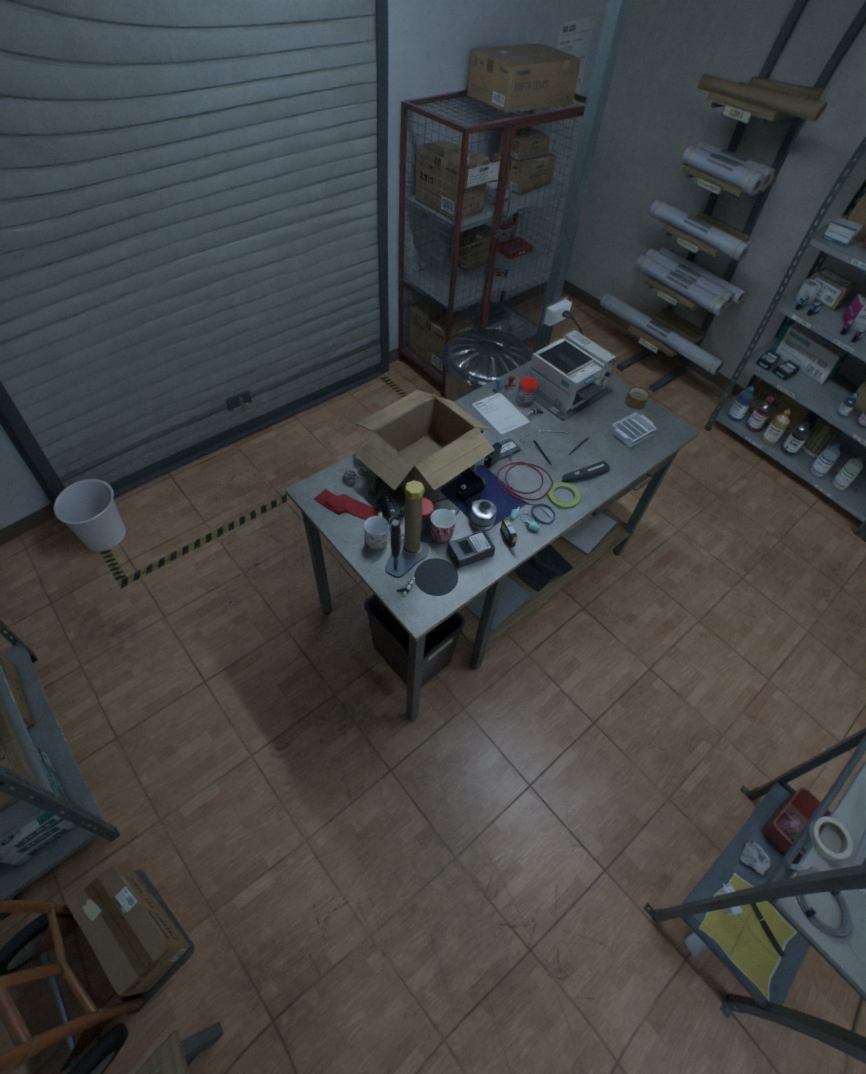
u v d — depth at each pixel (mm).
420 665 1991
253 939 1910
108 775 2200
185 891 1982
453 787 2264
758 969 1744
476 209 2969
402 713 2428
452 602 1783
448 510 1891
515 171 3111
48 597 2650
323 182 2700
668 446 2277
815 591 2943
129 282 2400
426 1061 1742
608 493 2105
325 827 2149
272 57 2187
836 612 2872
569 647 2664
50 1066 1733
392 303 3555
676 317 3848
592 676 2585
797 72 2783
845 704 2567
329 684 2485
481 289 3405
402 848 2123
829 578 3000
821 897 1368
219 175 2358
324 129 2527
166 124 2100
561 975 1901
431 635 2635
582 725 2446
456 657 2597
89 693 2392
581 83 3362
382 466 1941
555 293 2377
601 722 2460
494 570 1867
